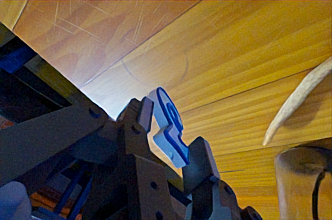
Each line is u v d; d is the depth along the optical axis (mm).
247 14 146
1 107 374
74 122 63
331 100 176
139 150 75
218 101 212
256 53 164
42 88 1509
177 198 2243
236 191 346
